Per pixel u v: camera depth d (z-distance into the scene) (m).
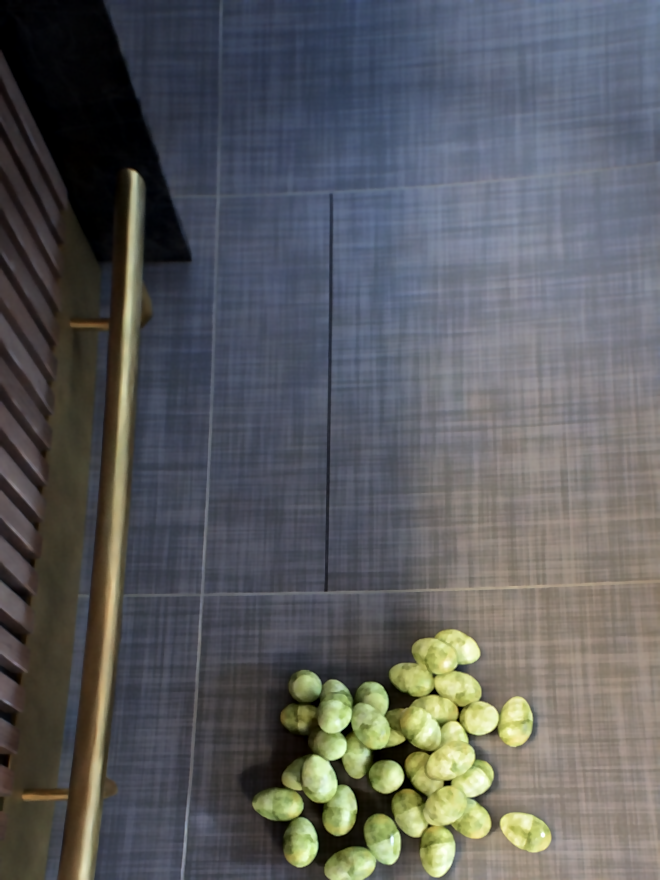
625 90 1.234
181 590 1.070
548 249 1.177
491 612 1.034
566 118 1.230
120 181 1.022
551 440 1.097
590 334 1.136
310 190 1.230
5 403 0.923
